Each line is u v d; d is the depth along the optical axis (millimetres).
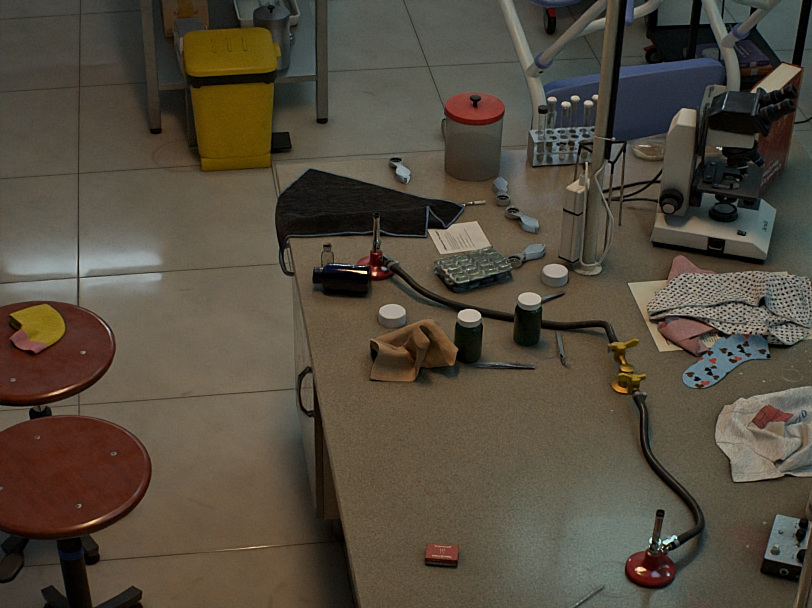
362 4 6310
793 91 3310
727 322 3241
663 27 5917
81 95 5687
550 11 6071
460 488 2870
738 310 3264
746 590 2676
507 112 5638
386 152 5403
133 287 4756
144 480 3264
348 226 3517
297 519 3982
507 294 3347
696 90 4978
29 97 5671
